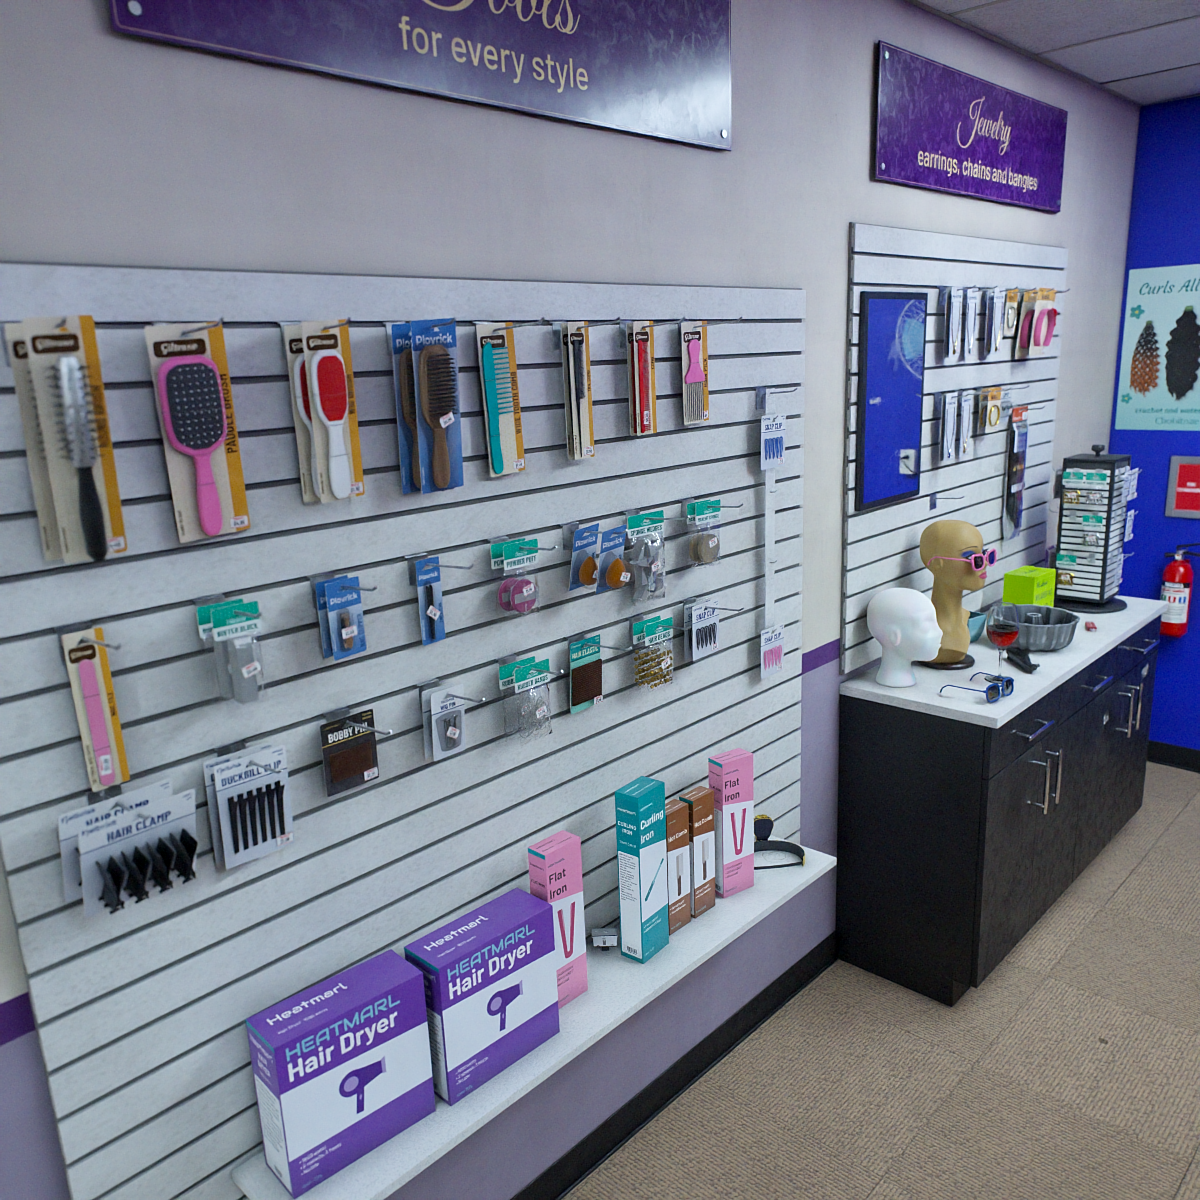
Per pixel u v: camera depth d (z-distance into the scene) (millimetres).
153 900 1458
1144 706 3656
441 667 1785
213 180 1391
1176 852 3675
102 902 1313
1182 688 4307
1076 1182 2268
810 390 2559
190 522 1396
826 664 2820
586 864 2154
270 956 1614
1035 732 2738
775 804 2691
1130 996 2891
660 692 2256
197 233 1386
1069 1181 2271
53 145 1245
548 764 2023
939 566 2917
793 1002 2919
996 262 3198
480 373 1754
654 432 2047
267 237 1459
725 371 2260
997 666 2988
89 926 1396
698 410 2173
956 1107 2499
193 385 1340
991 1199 2231
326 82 1491
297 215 1487
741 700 2519
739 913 2287
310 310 1503
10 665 1275
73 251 1277
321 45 1459
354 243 1562
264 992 1616
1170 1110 2466
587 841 2152
